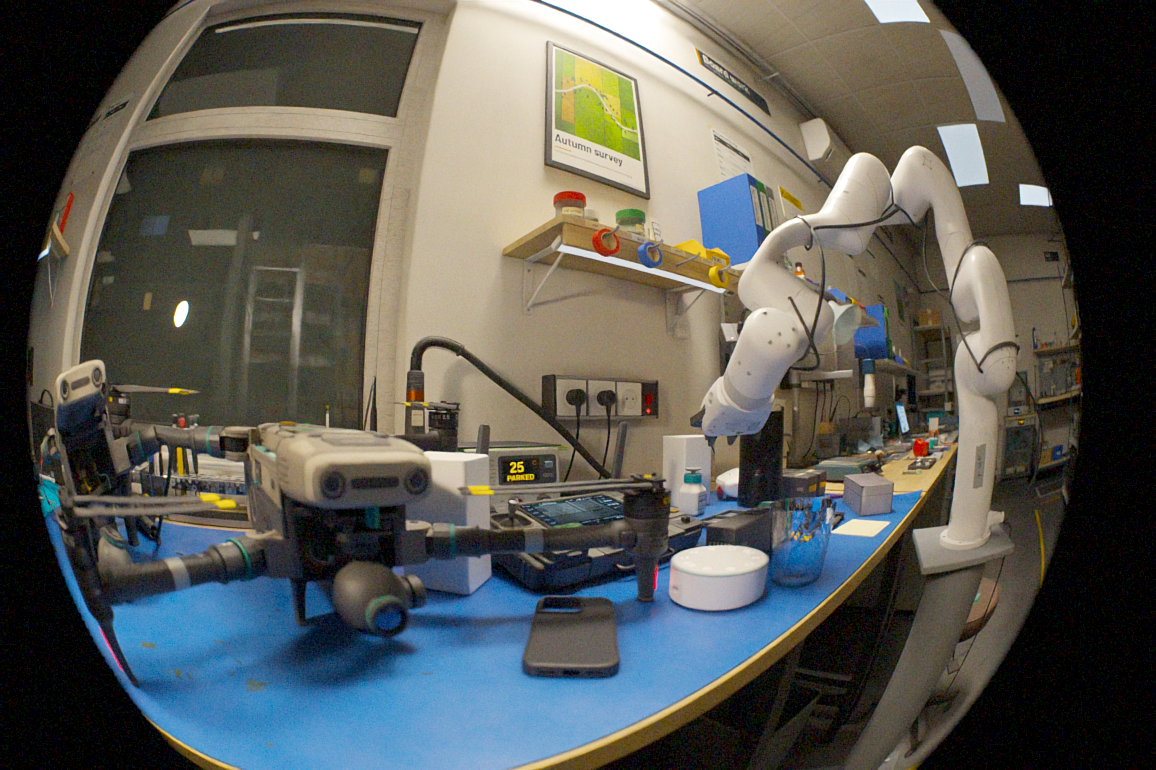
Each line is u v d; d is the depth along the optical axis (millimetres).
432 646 341
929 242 3904
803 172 2173
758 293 554
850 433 1976
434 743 198
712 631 363
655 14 1594
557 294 1179
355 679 260
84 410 214
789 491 940
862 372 1344
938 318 3310
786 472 994
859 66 1640
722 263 1201
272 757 122
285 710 185
